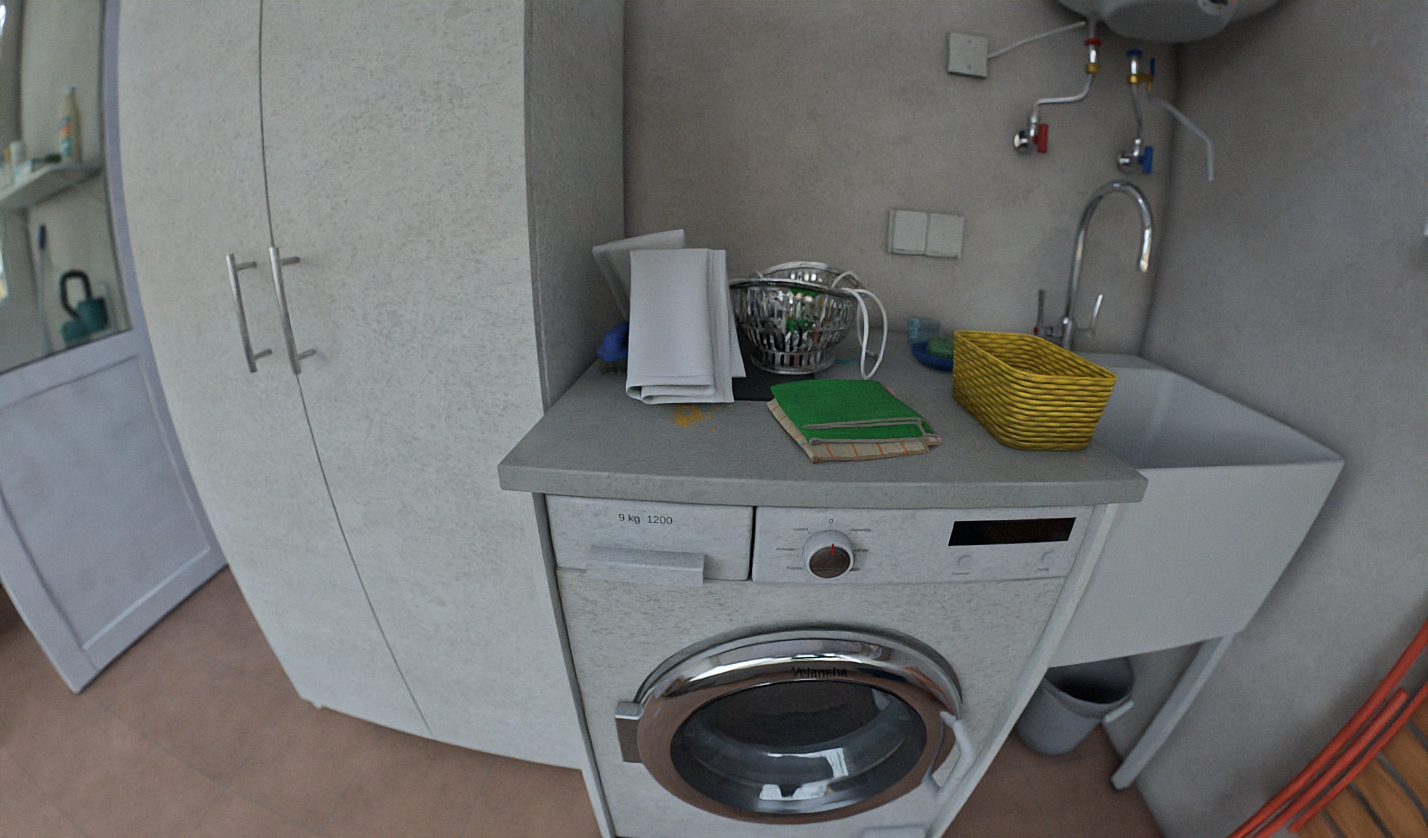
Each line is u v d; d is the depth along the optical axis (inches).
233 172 19.72
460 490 25.02
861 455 17.88
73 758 21.29
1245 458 24.73
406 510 25.85
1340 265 17.77
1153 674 31.27
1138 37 24.28
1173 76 29.41
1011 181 34.21
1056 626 19.66
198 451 26.24
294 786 28.88
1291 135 19.90
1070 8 26.92
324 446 24.89
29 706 22.75
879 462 17.60
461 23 17.29
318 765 31.40
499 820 30.51
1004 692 22.07
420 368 22.76
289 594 29.98
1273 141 21.48
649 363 21.57
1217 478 17.57
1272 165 21.97
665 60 33.18
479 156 19.25
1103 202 33.88
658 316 23.26
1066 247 35.46
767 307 24.68
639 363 21.52
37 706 23.37
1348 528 16.78
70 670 27.27
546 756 33.52
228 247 21.15
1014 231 35.49
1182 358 32.44
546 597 20.46
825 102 33.53
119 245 36.51
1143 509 18.42
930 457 17.92
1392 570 13.32
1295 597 19.77
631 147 35.54
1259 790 17.81
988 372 19.58
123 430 38.84
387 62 17.88
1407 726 9.55
